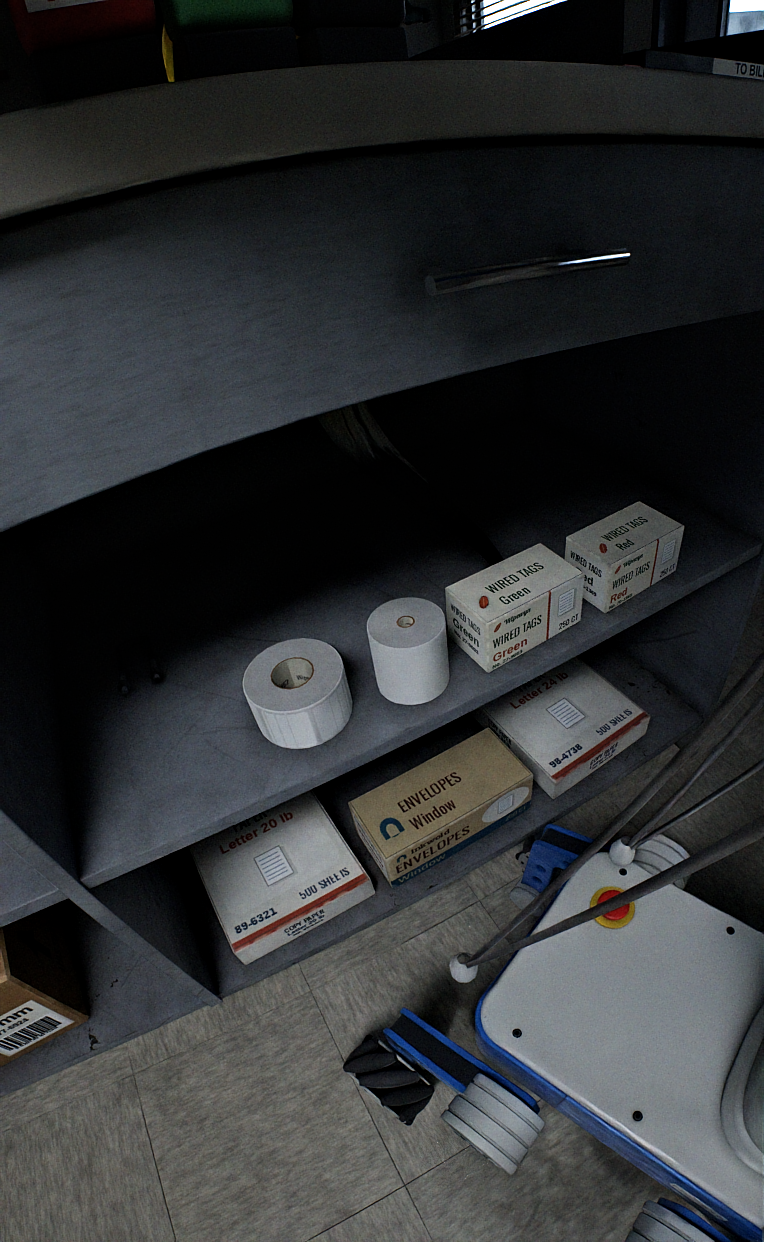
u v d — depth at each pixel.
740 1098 0.397
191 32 0.234
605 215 0.363
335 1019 0.805
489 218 0.330
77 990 0.731
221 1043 0.786
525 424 1.092
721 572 0.732
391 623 0.587
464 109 0.267
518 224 0.341
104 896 0.529
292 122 0.238
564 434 1.046
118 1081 0.747
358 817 0.837
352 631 0.706
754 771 0.426
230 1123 0.699
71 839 0.517
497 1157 0.457
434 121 0.265
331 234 0.297
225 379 0.318
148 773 0.577
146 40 0.219
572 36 0.345
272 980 0.858
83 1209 0.617
